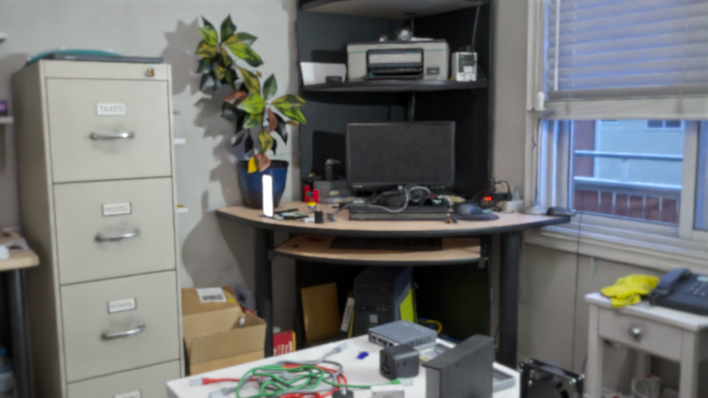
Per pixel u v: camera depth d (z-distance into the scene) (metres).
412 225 2.411
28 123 2.136
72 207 1.947
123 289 2.055
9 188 2.464
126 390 2.092
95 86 1.949
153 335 2.123
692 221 2.292
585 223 2.696
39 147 1.980
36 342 2.406
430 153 2.873
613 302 2.079
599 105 2.481
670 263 2.292
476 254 2.467
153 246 2.094
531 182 2.788
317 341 3.067
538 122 2.661
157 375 2.144
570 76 2.616
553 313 2.757
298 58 3.005
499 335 2.625
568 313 2.692
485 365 1.002
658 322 1.984
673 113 2.241
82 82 1.928
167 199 2.104
